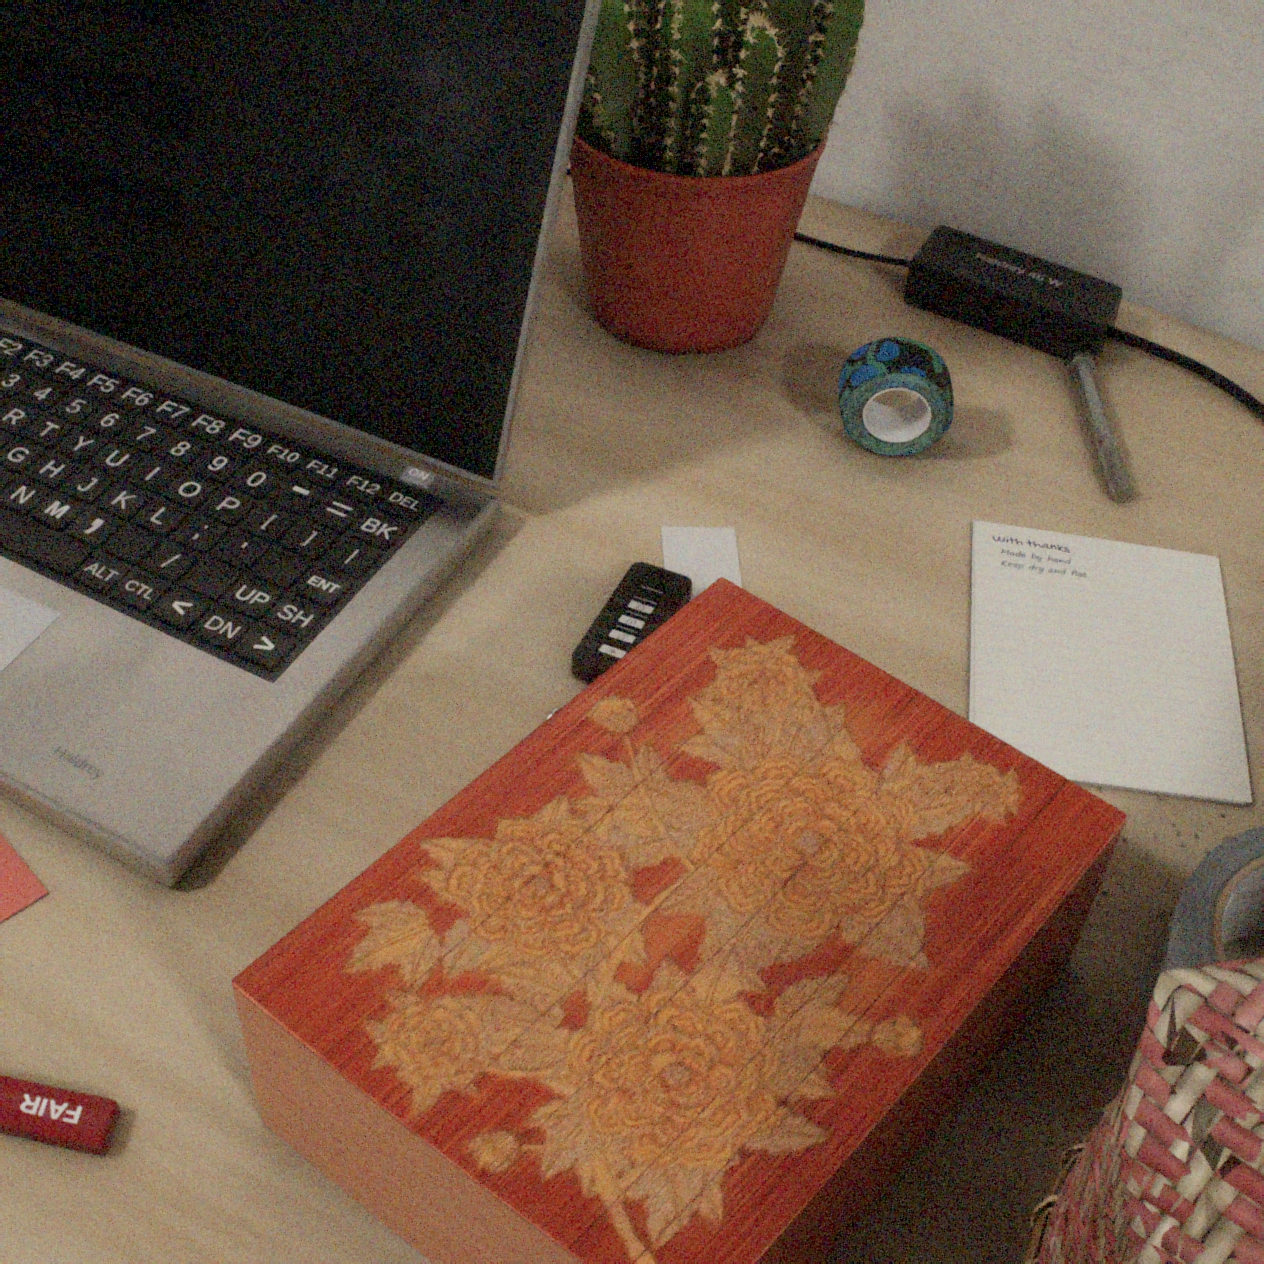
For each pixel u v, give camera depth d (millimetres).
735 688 563
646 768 537
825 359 826
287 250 715
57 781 598
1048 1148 537
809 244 898
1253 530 759
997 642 694
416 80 662
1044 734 661
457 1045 464
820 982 485
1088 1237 344
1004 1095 551
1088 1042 566
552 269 866
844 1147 449
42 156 751
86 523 691
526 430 774
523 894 501
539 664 674
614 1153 444
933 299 853
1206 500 771
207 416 742
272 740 619
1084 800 538
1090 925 601
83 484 707
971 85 861
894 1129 481
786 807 529
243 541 688
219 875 594
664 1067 463
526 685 666
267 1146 522
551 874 507
